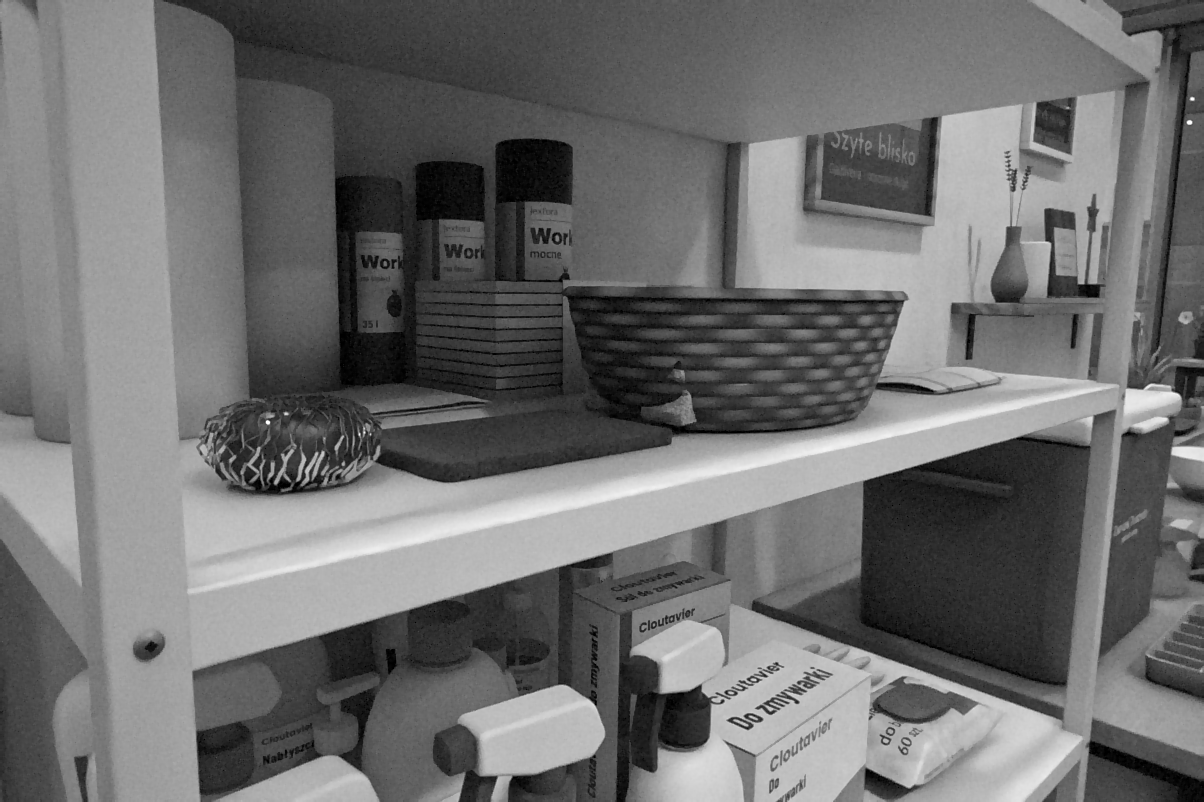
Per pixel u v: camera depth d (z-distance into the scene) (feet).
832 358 1.627
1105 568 2.776
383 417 1.775
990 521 3.434
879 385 2.469
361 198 2.268
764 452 1.447
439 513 1.027
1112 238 2.641
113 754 0.729
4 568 2.035
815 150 4.092
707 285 3.735
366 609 0.886
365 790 1.085
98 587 0.708
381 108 2.573
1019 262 5.350
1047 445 3.240
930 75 2.500
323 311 2.083
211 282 1.503
